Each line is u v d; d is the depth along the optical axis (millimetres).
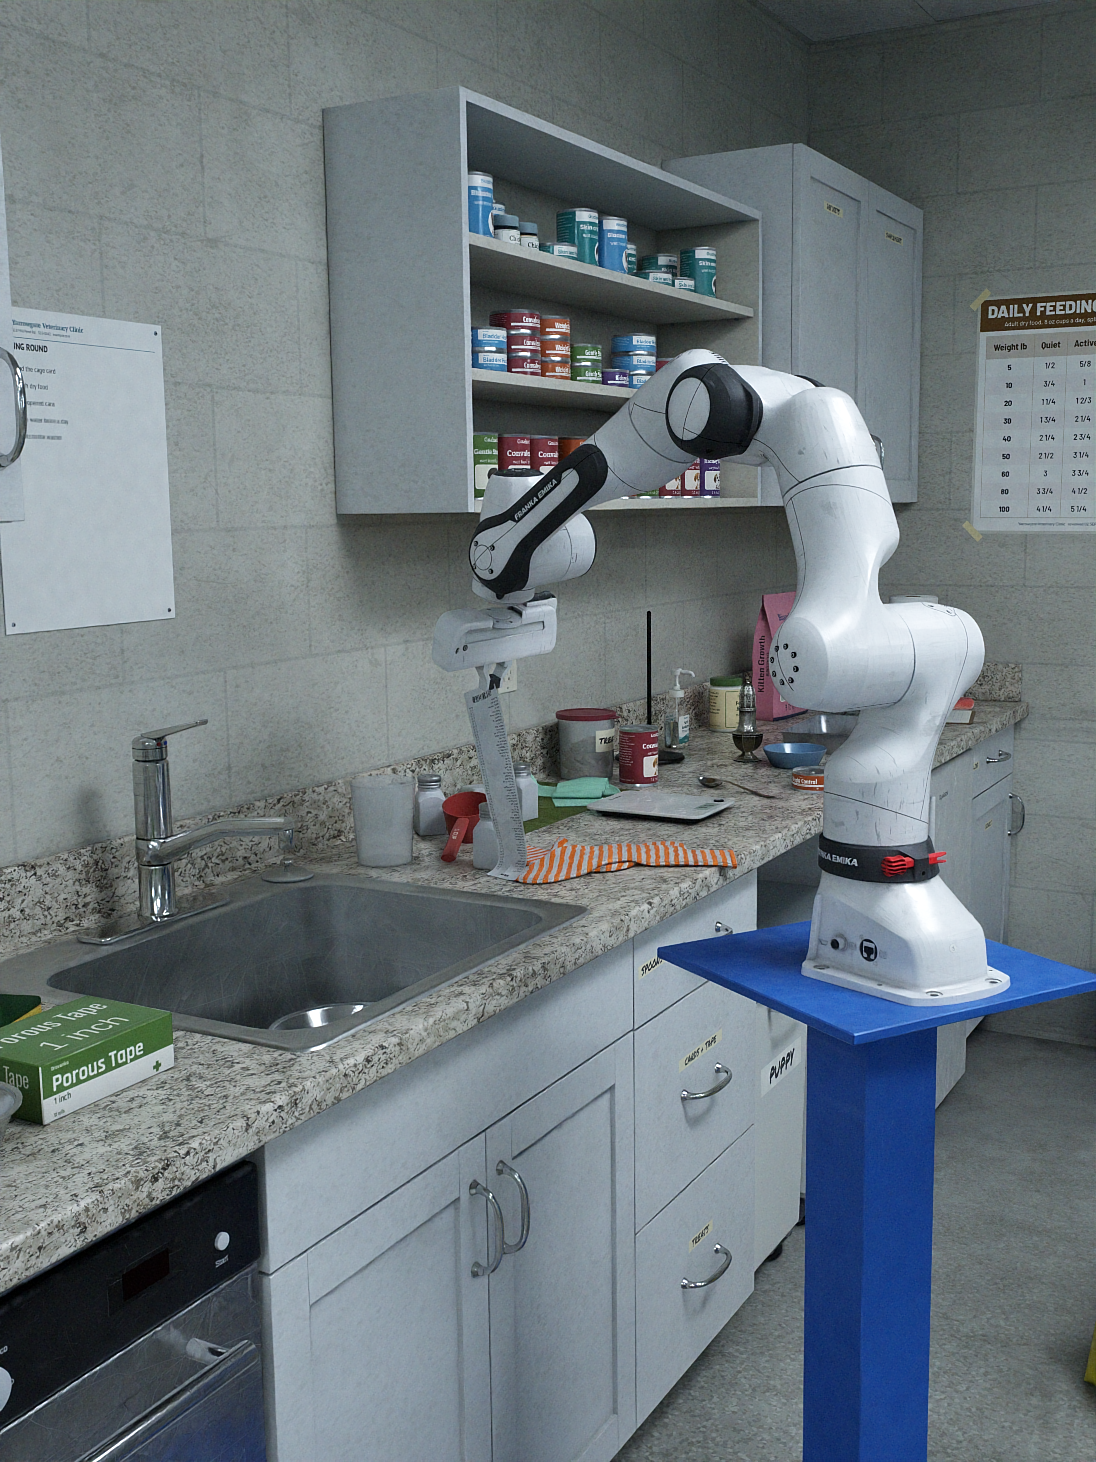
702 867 2291
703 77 3586
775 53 3956
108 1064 1425
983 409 4054
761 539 4072
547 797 2849
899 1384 1707
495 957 1838
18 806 1945
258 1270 1494
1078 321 3910
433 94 2283
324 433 2437
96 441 2018
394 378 2384
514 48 2860
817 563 1607
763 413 1673
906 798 1601
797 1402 2509
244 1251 1442
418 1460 1746
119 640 2079
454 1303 1794
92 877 2034
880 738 1628
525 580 1982
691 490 3213
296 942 2207
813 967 1629
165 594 2146
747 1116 2561
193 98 2139
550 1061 1947
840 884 1625
